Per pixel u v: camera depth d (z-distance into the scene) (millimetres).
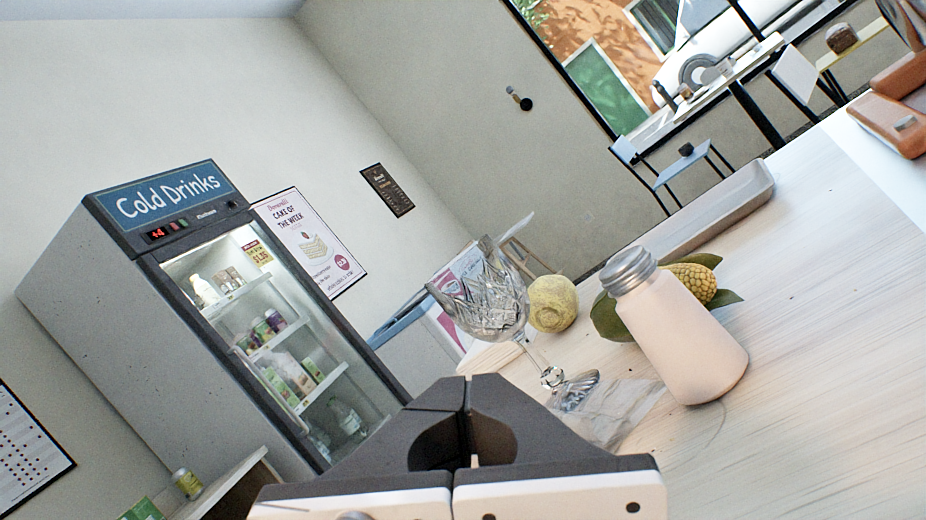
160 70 3892
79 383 2525
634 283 431
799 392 378
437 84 5292
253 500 2341
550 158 5197
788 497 312
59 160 3024
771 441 358
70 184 2995
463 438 191
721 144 4756
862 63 4311
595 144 5047
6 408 2279
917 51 692
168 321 2291
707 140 4314
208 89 4125
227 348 2287
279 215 3922
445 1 5049
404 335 3351
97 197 2243
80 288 2379
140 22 4004
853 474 296
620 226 5200
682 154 4302
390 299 4290
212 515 2444
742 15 4527
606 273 440
